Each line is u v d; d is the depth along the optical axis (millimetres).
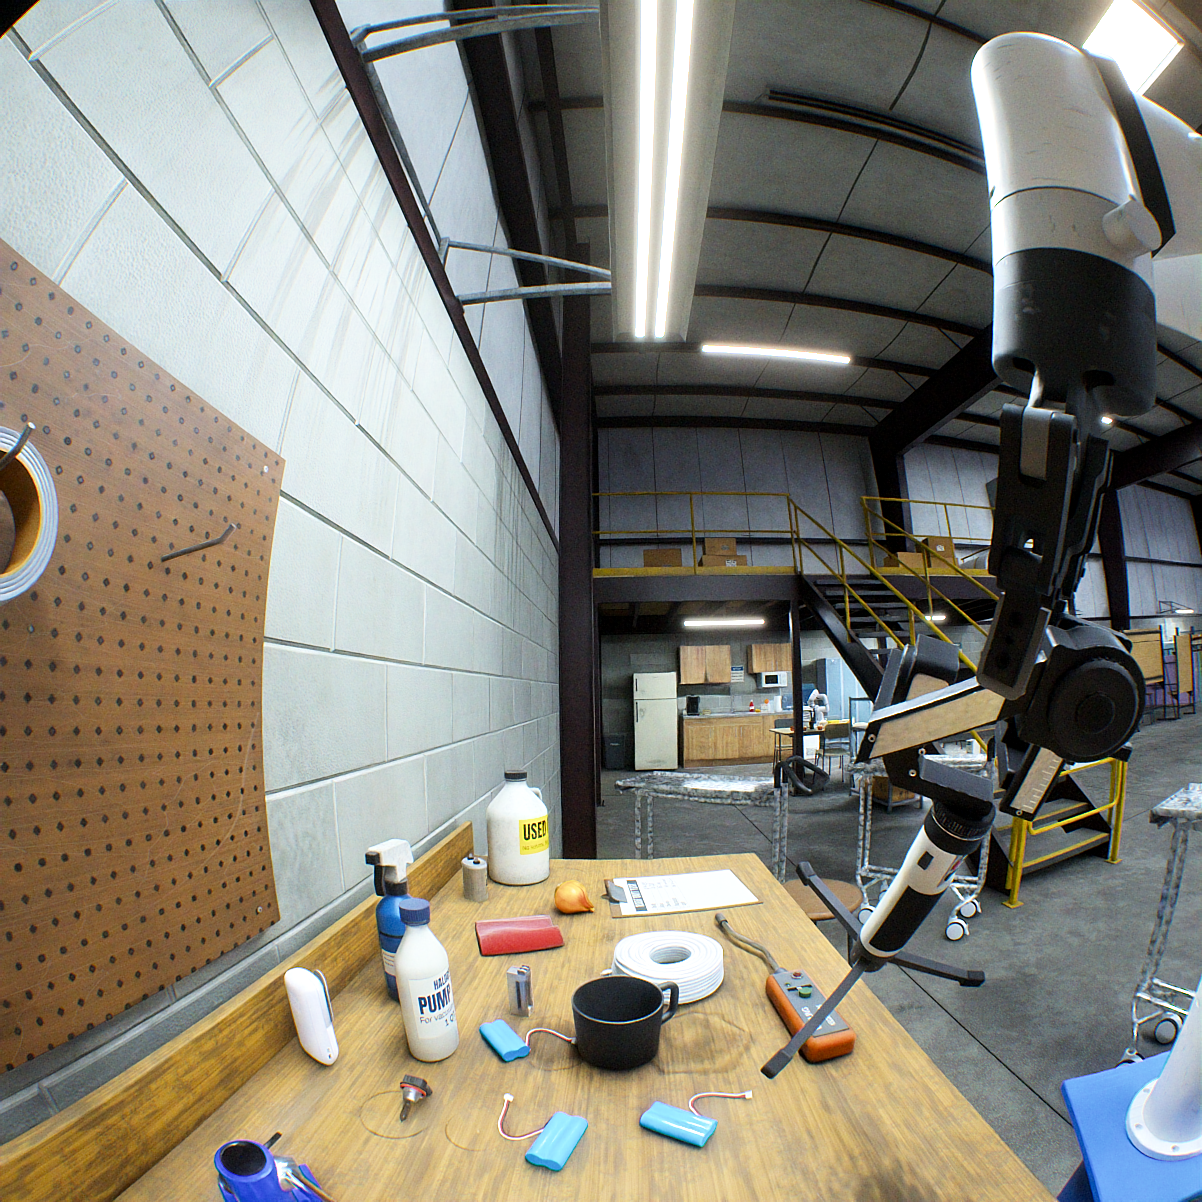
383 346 864
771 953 709
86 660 267
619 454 9963
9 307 130
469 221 1727
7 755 174
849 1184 211
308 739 656
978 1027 1104
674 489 9826
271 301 499
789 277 5276
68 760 236
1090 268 87
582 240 4780
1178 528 9258
